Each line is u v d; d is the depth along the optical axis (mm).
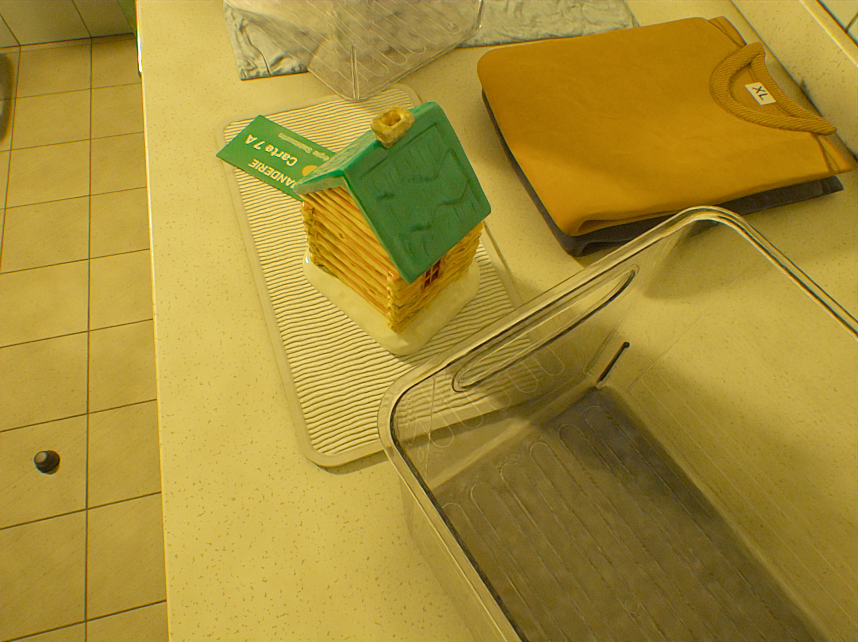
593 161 423
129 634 1036
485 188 449
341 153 339
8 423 1203
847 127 482
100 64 1714
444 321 380
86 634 1035
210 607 306
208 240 414
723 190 413
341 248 345
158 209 425
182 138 459
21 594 1058
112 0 1688
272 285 395
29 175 1509
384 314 367
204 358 372
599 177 412
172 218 422
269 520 327
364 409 357
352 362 371
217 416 354
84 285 1364
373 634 303
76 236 1427
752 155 435
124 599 1062
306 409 355
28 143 1559
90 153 1556
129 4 1489
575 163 419
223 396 360
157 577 1082
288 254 408
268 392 363
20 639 1026
